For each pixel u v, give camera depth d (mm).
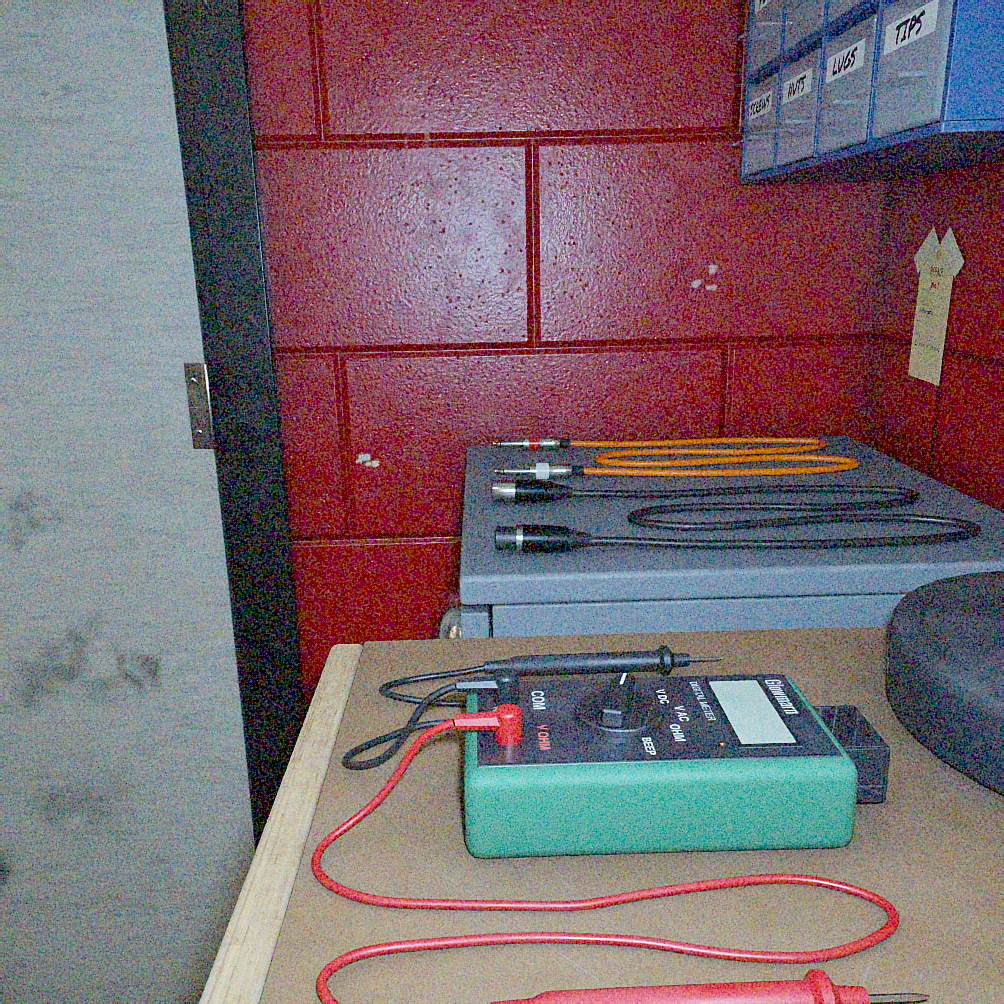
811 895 314
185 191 904
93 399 954
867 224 929
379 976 283
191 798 1080
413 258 925
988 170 737
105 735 1055
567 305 941
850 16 623
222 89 865
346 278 929
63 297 927
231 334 925
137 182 900
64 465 972
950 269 795
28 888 1105
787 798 327
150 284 925
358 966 287
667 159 907
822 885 317
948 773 384
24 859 1095
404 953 292
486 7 867
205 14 849
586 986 277
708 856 334
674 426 978
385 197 909
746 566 574
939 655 397
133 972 1140
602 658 470
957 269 783
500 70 882
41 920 1117
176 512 988
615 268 933
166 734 1057
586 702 365
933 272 824
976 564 574
